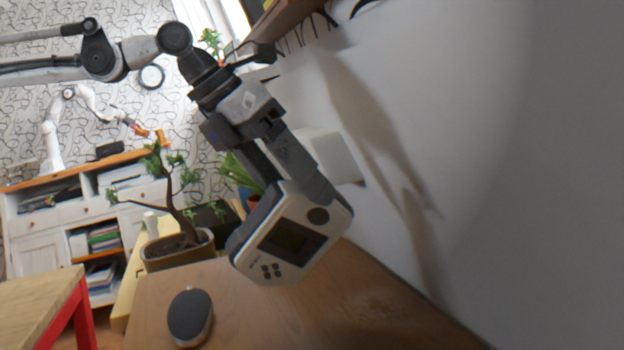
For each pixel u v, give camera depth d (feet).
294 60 1.895
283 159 1.113
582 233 0.684
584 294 0.729
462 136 0.847
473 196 0.890
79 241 7.702
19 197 8.925
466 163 0.868
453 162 0.907
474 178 0.864
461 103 0.813
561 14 0.578
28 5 11.655
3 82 1.584
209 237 2.307
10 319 1.615
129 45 1.409
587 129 0.608
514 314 0.926
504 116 0.729
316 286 1.445
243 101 1.161
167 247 2.405
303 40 1.675
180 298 1.459
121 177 8.100
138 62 1.400
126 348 1.387
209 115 1.310
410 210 1.173
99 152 9.120
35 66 1.511
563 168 0.667
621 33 0.525
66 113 10.096
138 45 1.395
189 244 2.320
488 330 1.046
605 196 0.624
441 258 1.116
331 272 1.515
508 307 0.935
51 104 9.184
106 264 7.986
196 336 1.285
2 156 10.076
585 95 0.592
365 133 1.268
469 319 1.109
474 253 0.969
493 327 1.020
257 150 1.331
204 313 1.356
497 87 0.719
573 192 0.669
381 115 1.130
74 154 9.643
